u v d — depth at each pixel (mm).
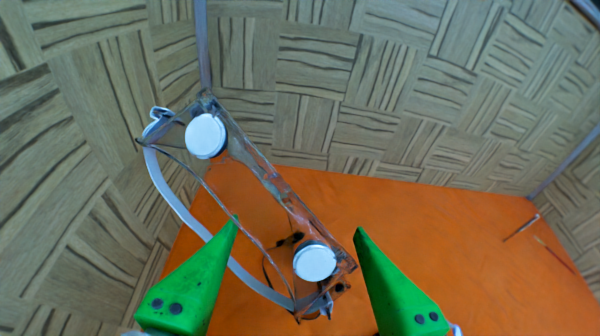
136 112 250
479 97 423
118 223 233
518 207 633
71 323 134
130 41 202
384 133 536
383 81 436
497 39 317
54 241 131
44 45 98
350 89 459
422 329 58
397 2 314
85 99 158
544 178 600
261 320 321
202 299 64
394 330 65
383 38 369
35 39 88
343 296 372
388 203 576
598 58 255
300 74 442
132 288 255
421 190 636
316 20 357
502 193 681
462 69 384
